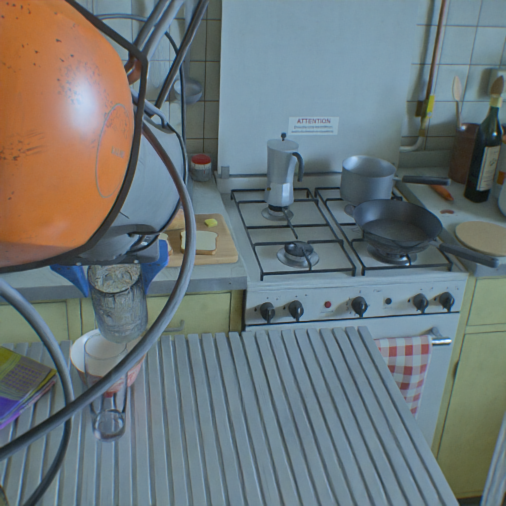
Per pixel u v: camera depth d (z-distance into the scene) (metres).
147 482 1.177
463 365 1.929
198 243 1.684
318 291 1.708
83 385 1.391
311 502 1.162
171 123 2.069
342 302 1.736
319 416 1.343
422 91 2.183
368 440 1.295
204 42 1.985
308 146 2.103
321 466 1.232
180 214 1.750
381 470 1.233
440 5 2.074
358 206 1.873
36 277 1.562
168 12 0.336
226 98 1.996
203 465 1.234
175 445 1.254
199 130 2.096
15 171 0.253
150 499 1.148
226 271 1.637
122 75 0.304
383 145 2.151
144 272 0.891
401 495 1.187
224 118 2.018
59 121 0.259
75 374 1.403
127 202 0.563
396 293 1.757
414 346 1.750
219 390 1.389
